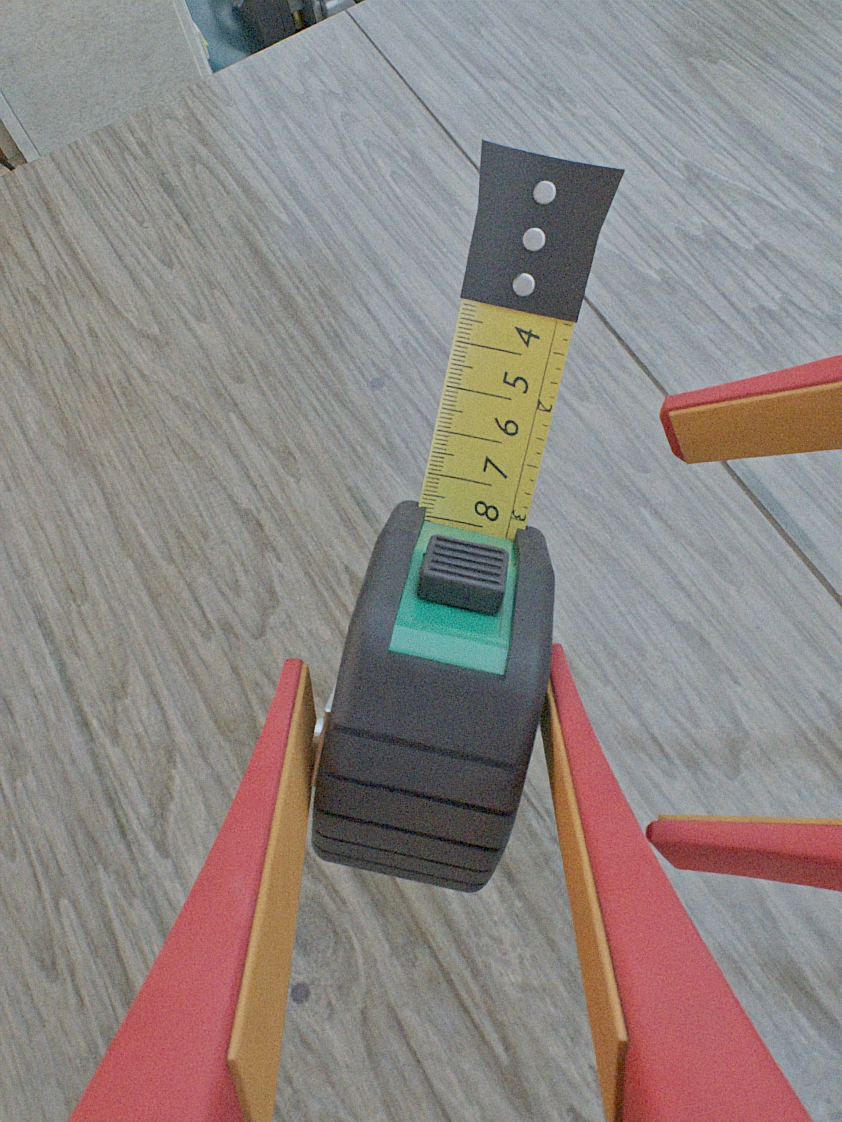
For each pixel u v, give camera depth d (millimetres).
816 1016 263
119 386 388
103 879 304
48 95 845
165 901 298
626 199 396
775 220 382
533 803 297
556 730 167
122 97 878
